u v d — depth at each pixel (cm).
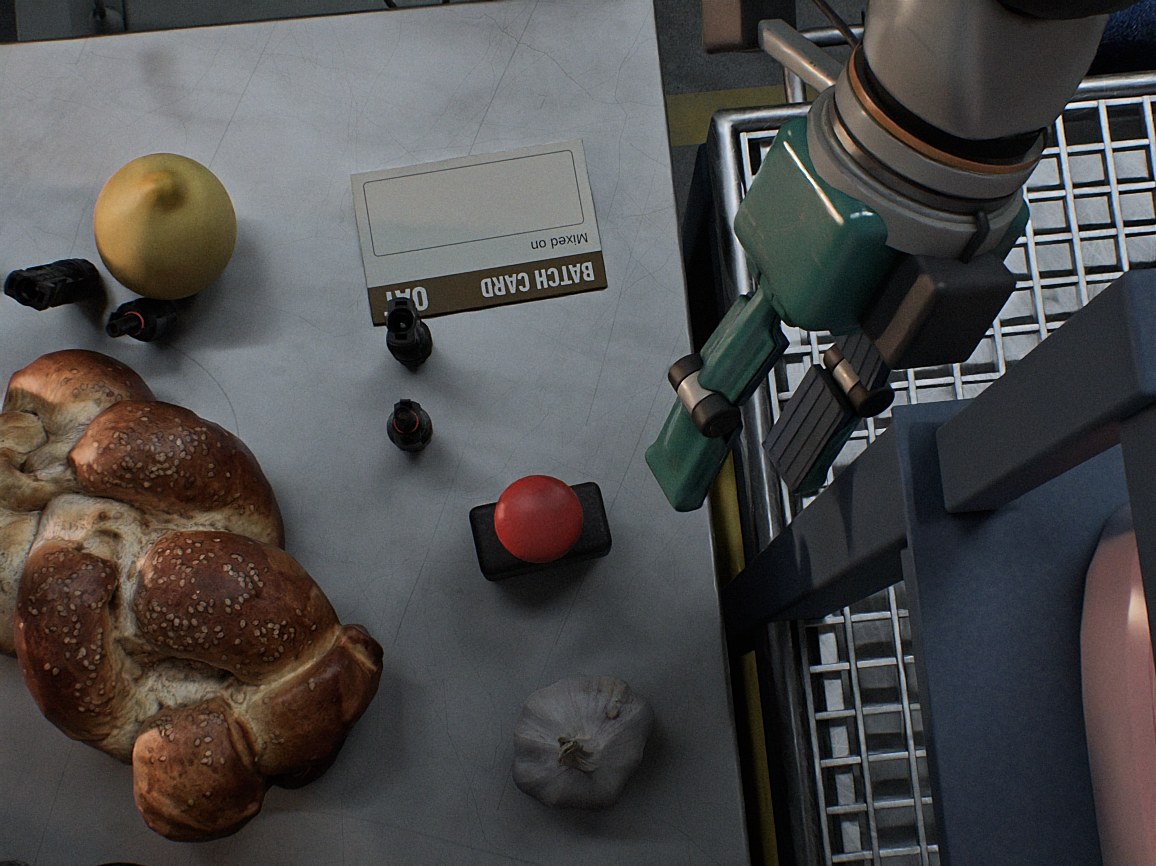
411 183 85.3
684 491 64.5
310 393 83.9
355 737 81.5
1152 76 101.5
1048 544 54.0
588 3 87.0
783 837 99.8
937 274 55.2
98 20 153.0
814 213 56.1
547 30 86.8
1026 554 54.0
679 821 81.1
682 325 84.6
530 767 77.8
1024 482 47.8
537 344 84.4
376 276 84.5
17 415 79.8
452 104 86.1
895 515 55.8
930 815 99.0
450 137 85.9
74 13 162.3
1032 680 53.4
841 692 97.2
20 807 80.8
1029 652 53.5
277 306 84.5
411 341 78.3
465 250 84.8
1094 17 54.1
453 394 84.0
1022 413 44.2
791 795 95.3
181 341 84.2
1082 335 38.8
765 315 59.7
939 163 53.8
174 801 75.2
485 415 83.8
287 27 86.6
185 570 75.4
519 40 86.7
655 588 82.7
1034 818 52.8
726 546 158.7
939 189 54.3
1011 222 56.7
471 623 82.3
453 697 81.8
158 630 75.4
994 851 52.6
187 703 76.9
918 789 95.4
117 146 85.6
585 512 79.3
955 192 54.3
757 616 98.1
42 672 75.1
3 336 84.1
